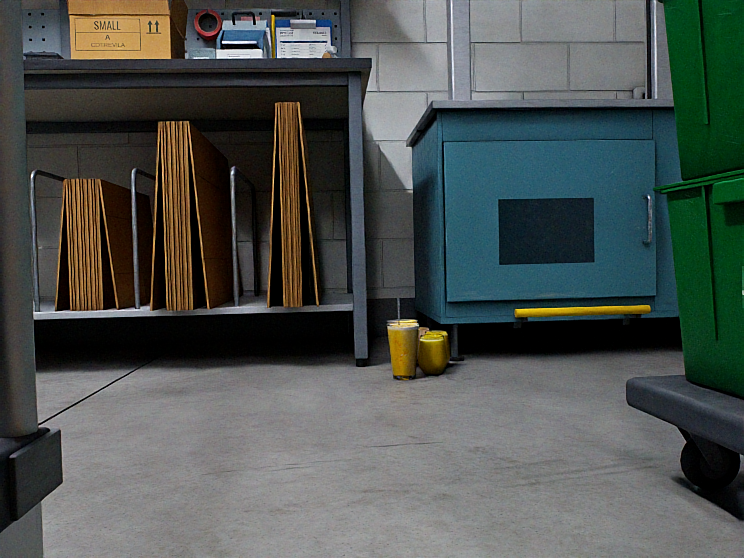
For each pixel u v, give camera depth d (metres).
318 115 2.465
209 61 1.832
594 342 2.329
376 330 2.655
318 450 1.090
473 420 1.265
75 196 1.913
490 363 1.930
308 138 2.613
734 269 0.740
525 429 1.190
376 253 2.646
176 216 1.844
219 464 1.027
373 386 1.626
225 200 2.366
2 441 0.392
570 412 1.310
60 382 1.782
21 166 0.405
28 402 0.408
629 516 0.786
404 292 2.658
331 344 2.449
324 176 2.622
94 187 1.919
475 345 2.327
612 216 1.960
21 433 0.404
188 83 1.868
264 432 1.213
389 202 2.643
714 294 0.779
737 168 0.743
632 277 1.971
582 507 0.817
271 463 1.026
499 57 2.654
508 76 2.659
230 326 2.615
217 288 2.016
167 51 1.955
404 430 1.204
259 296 2.486
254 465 1.018
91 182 1.915
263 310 1.927
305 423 1.273
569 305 1.979
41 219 2.553
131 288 2.073
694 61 0.806
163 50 1.954
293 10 2.251
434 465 0.997
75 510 0.847
